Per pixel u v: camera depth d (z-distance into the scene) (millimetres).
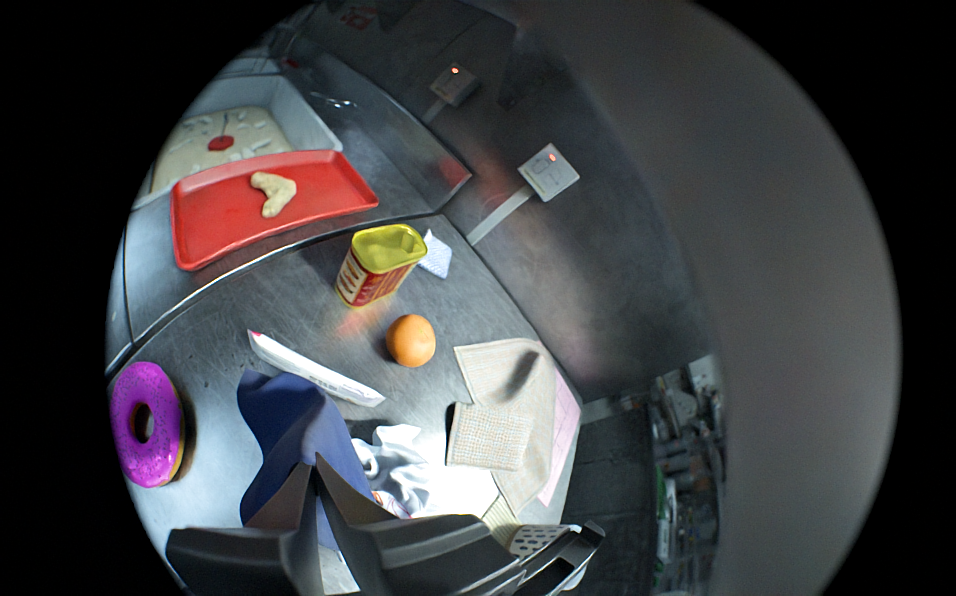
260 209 167
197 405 84
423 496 206
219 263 121
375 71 279
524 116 325
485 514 273
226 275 130
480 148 390
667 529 954
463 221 501
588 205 397
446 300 391
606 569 948
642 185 334
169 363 62
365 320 265
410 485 215
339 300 244
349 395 194
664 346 492
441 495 247
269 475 65
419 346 256
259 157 143
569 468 465
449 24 176
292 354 152
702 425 3319
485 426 316
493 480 313
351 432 204
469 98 320
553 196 407
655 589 705
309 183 236
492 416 324
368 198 313
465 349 376
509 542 264
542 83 266
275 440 132
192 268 82
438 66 270
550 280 514
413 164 412
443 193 437
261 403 130
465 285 447
